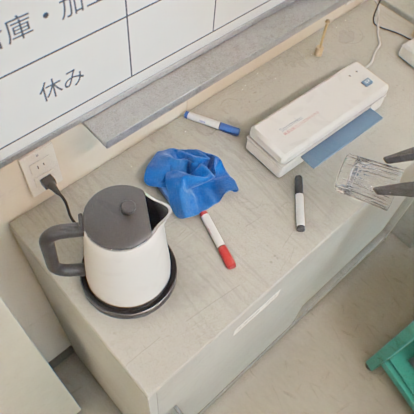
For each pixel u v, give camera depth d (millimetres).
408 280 1994
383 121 1238
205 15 999
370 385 1765
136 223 781
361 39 1398
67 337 1631
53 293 1120
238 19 1087
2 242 1054
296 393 1733
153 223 916
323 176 1135
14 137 858
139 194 812
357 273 1995
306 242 1040
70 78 858
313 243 1040
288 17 1160
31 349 1078
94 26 818
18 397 1206
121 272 813
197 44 1044
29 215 1030
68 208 988
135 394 991
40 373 1202
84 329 1041
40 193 1022
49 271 967
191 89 1001
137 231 775
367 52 1370
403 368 1653
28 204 1030
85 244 811
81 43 823
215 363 1174
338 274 1909
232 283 980
